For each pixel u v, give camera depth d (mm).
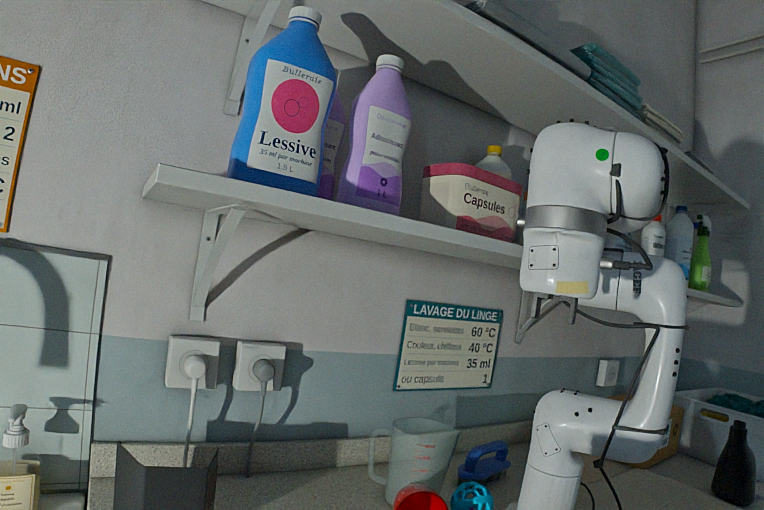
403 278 984
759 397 1327
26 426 617
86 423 664
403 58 872
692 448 1172
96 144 664
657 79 1569
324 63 621
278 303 841
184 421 755
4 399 600
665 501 860
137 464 553
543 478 571
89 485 638
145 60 693
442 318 1039
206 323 772
